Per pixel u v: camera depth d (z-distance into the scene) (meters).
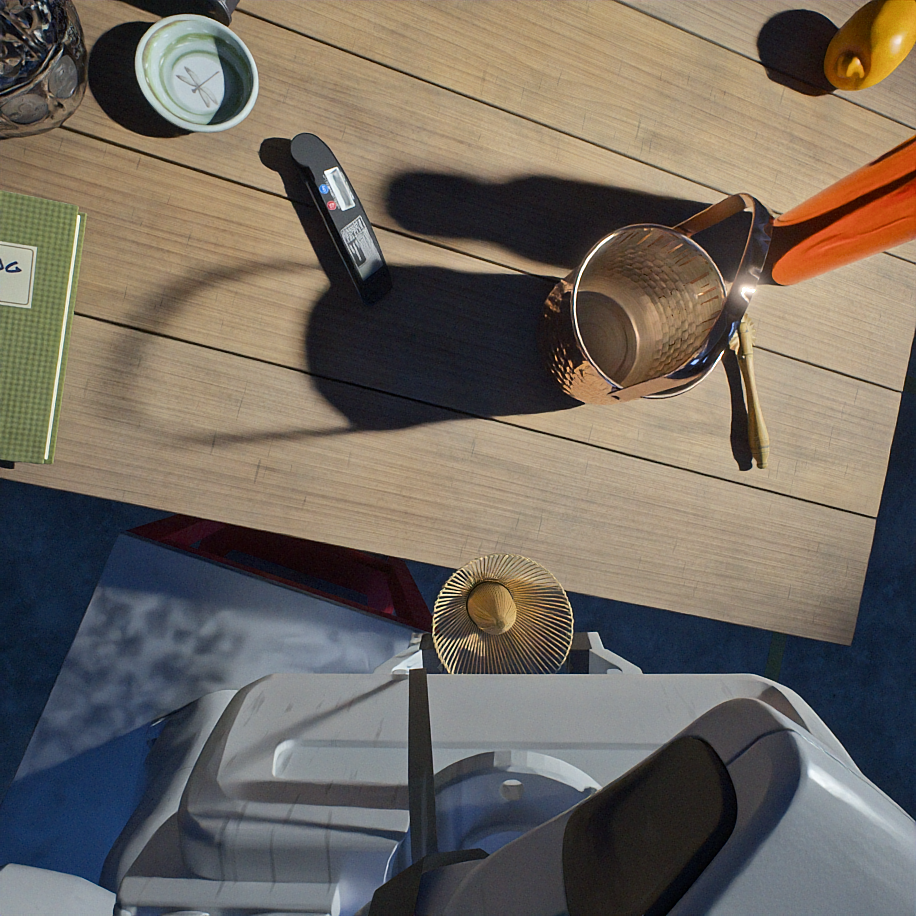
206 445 0.482
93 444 0.465
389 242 0.512
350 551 1.148
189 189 0.478
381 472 0.512
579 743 0.167
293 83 0.494
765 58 0.589
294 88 0.495
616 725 0.173
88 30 0.462
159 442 0.475
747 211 0.586
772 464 0.594
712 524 0.580
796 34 0.596
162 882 0.142
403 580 1.029
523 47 0.536
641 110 0.561
